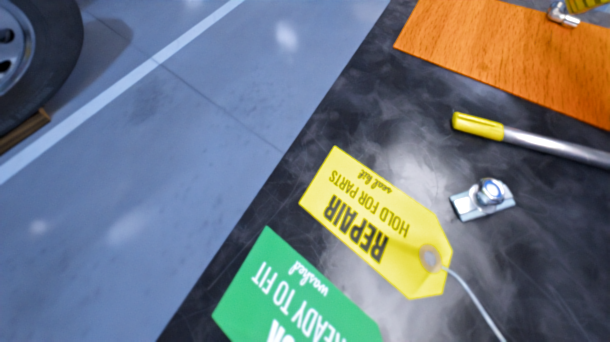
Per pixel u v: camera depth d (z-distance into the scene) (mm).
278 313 192
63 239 1028
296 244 221
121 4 2230
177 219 1052
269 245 221
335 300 195
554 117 287
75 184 1177
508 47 362
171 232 1022
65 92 1568
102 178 1188
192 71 1624
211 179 1155
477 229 221
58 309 884
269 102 1425
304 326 186
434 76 337
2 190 1179
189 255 966
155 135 1326
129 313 866
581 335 176
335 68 1568
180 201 1099
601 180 241
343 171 260
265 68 1604
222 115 1385
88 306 884
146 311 867
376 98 319
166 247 988
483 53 357
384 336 181
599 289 191
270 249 219
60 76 1383
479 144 271
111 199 1122
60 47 1340
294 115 1357
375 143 279
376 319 187
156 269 943
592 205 228
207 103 1446
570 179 243
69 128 1388
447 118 295
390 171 258
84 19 2105
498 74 330
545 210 227
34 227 1064
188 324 191
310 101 1412
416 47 373
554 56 345
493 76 329
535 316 183
